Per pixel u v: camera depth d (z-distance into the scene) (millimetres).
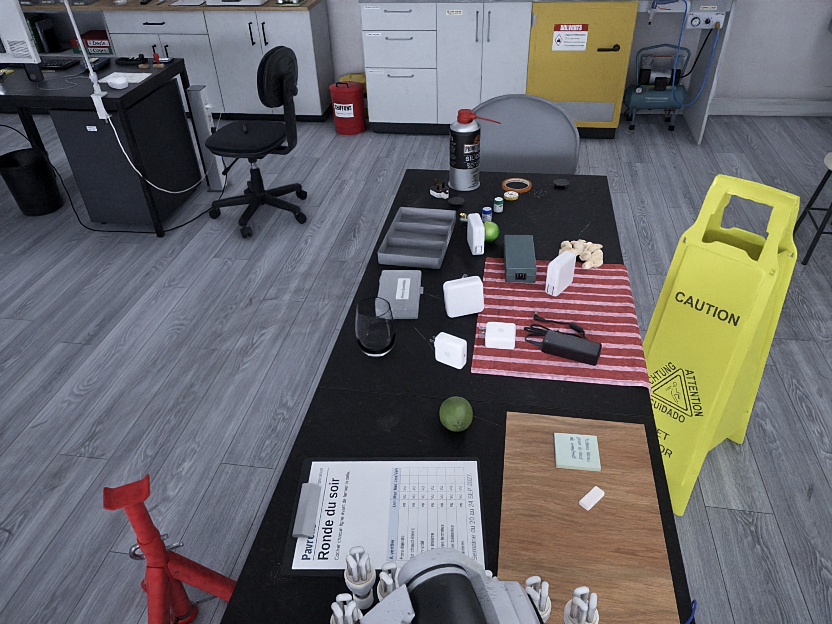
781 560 1760
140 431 2238
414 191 2034
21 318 2817
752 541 1809
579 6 3740
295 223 3446
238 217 3526
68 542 1886
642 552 980
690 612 904
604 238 1753
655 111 4583
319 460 1147
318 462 1142
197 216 3553
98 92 2943
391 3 3909
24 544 1887
